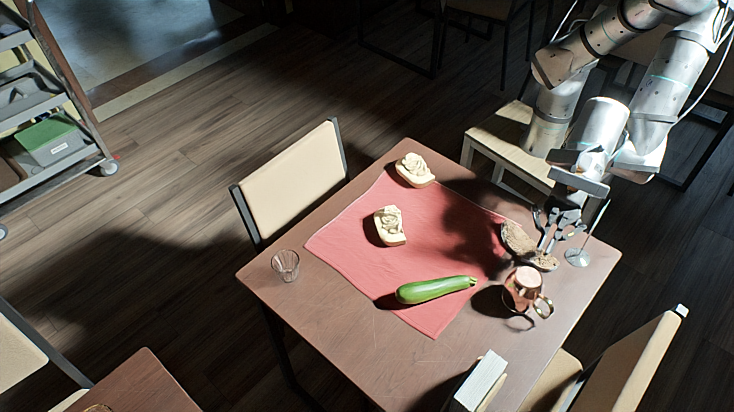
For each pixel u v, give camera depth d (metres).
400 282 1.170
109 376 1.035
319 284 1.174
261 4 3.483
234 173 2.520
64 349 1.888
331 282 1.177
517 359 1.033
